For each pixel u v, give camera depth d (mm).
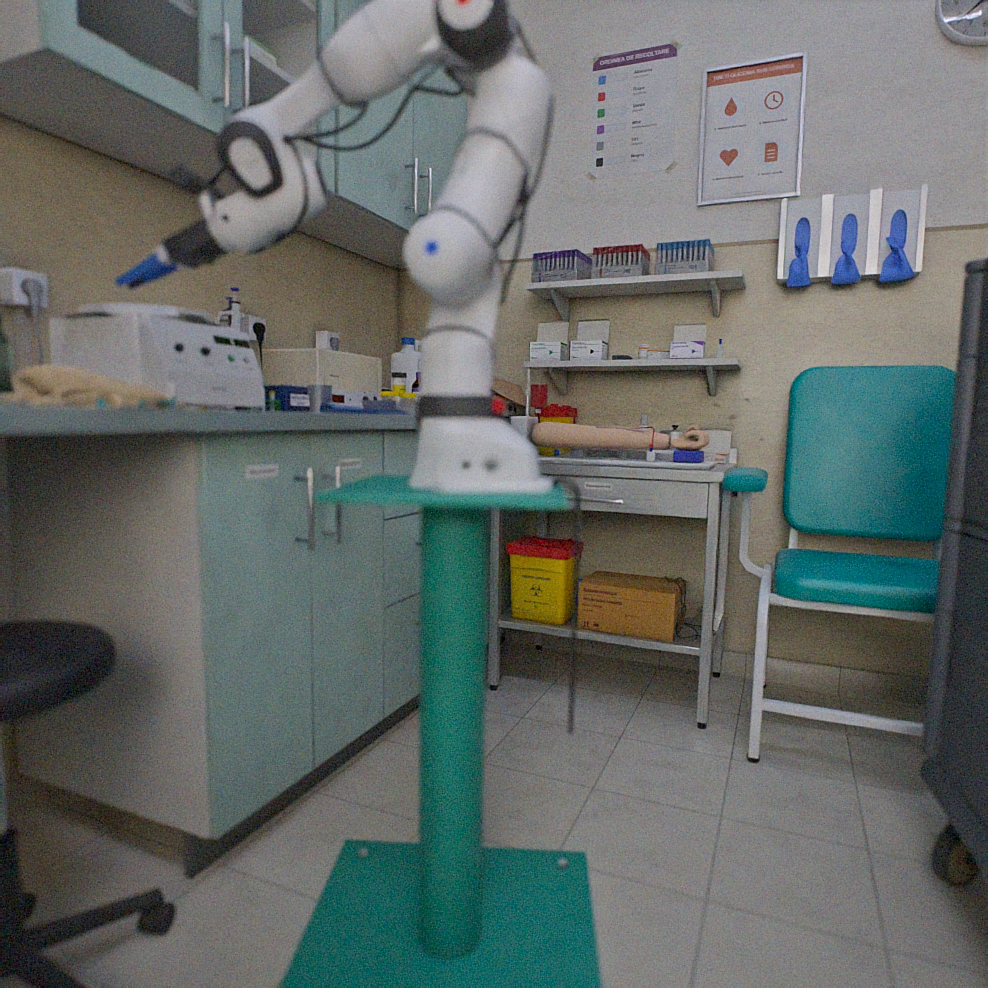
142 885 1283
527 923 1191
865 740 1937
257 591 1327
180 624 1244
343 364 1994
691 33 2288
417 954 1116
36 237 1459
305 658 1476
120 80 1250
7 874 964
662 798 1622
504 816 1537
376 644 1737
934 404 1996
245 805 1330
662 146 2358
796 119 2184
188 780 1275
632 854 1408
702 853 1415
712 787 1675
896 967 1116
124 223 1650
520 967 1093
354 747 1797
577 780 1699
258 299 2083
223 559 1241
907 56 2055
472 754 1084
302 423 1370
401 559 1828
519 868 1339
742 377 2327
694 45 2288
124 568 1289
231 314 1827
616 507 2034
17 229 1422
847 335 2191
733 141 2264
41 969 955
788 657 2353
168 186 1759
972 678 1213
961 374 1284
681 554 2464
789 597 1733
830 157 2162
